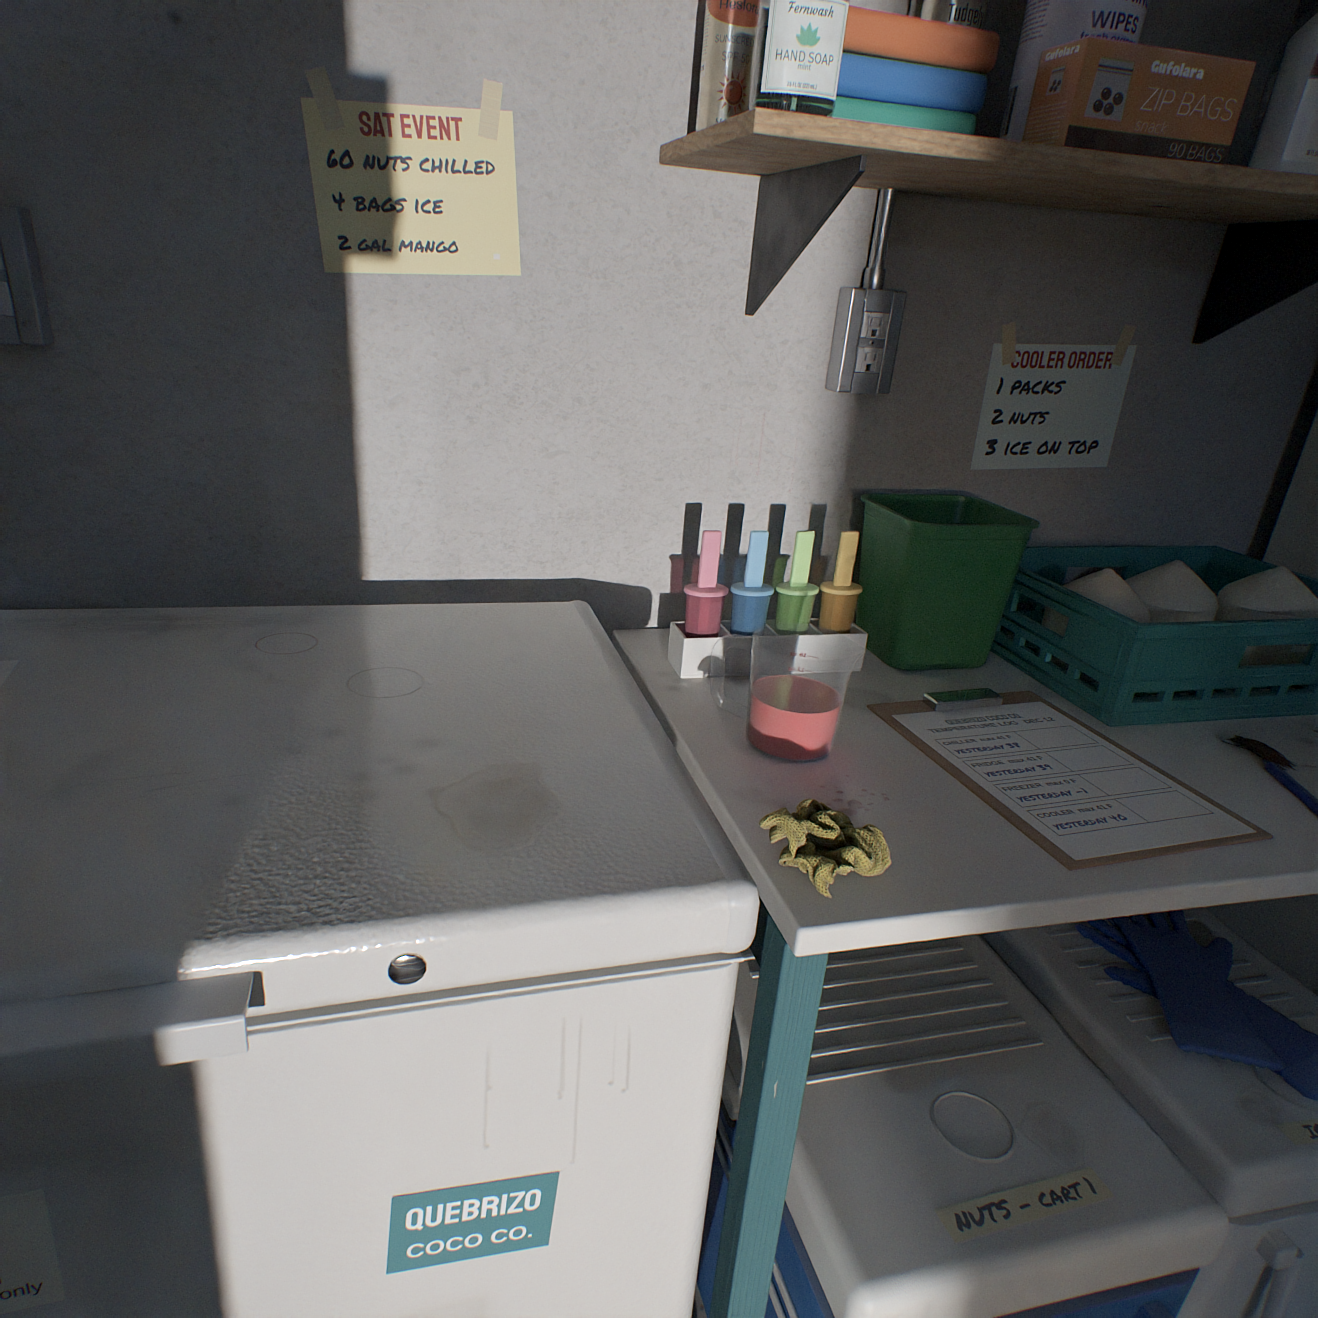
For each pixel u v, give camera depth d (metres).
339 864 0.570
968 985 1.072
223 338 0.944
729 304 1.066
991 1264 0.775
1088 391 1.238
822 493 1.192
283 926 0.515
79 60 0.835
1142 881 0.747
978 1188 0.834
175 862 0.561
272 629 0.911
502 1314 0.673
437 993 0.558
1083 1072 0.970
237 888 0.543
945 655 1.125
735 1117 0.951
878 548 1.125
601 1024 0.591
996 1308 0.785
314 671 0.828
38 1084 0.455
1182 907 0.755
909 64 0.833
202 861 0.564
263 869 0.561
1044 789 0.866
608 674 0.873
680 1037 0.615
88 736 0.693
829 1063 0.950
